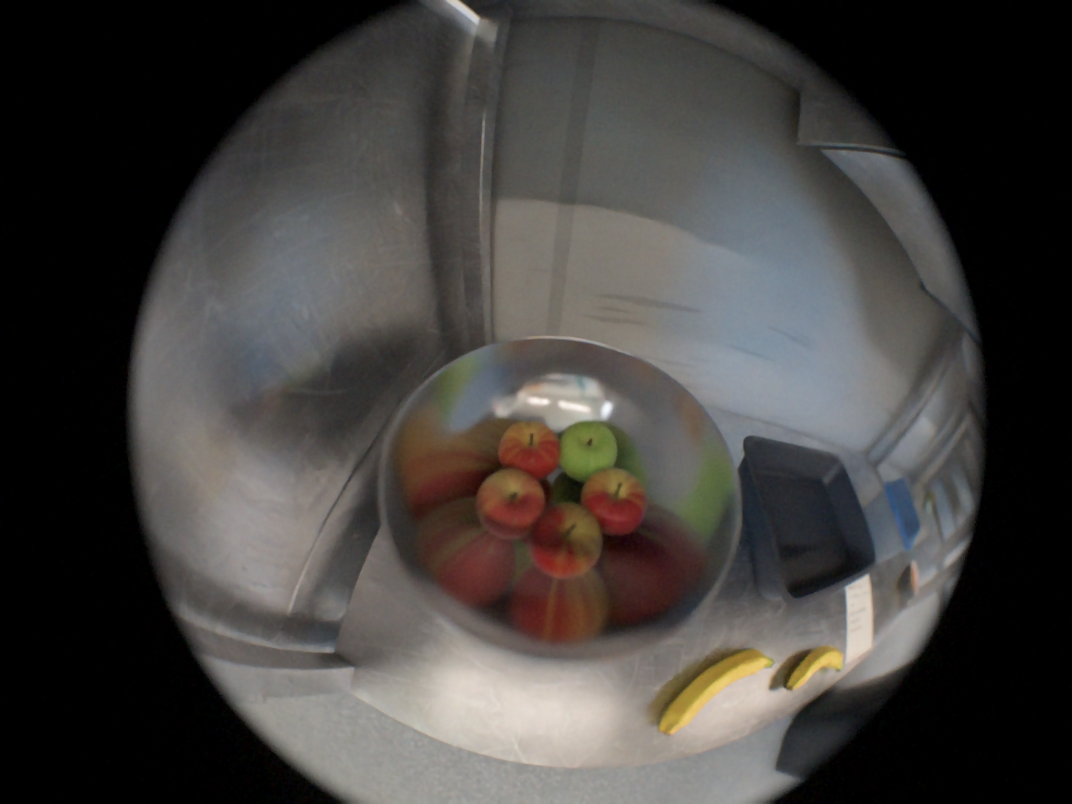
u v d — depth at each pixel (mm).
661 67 107
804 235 222
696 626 211
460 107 180
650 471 303
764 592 217
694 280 351
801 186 165
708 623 211
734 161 192
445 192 265
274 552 114
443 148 209
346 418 220
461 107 181
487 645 100
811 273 259
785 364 399
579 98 177
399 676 143
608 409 347
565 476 344
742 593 233
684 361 463
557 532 216
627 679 173
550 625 159
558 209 317
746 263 301
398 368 301
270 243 76
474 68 110
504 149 250
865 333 265
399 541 143
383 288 231
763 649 171
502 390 326
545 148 246
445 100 148
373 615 182
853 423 424
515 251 376
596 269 378
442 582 153
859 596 166
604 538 276
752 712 107
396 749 118
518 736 120
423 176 208
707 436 246
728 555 146
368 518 270
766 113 101
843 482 309
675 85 127
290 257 101
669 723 116
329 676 90
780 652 159
